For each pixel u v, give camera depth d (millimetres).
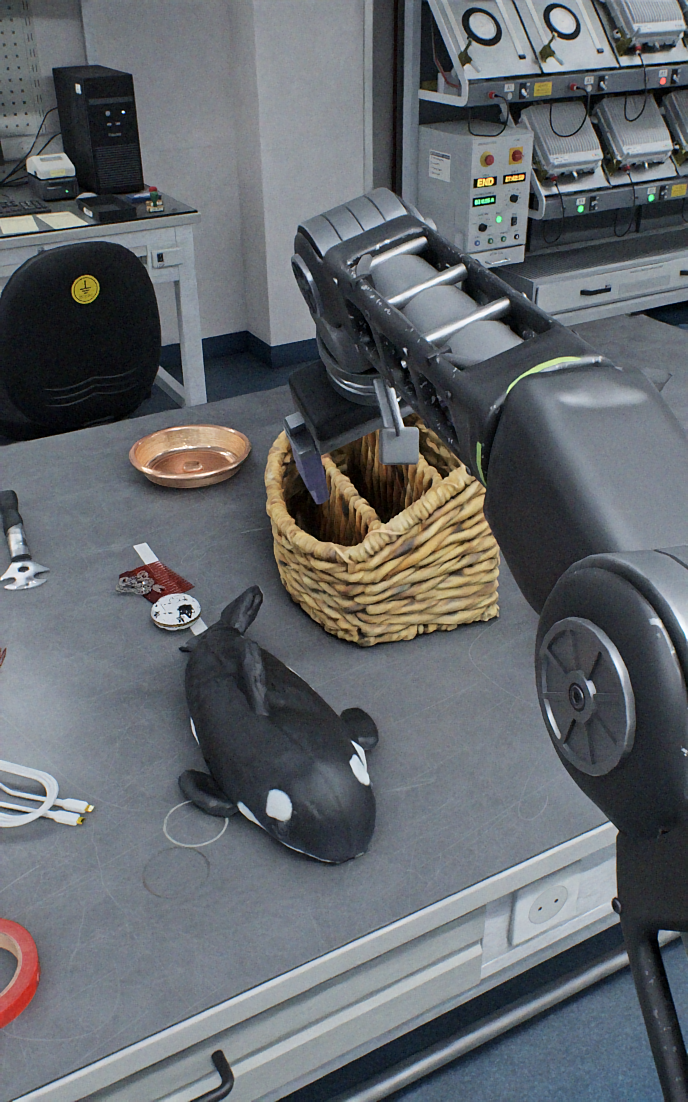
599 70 4471
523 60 4016
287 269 4287
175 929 910
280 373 4408
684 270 4711
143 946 895
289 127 4021
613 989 1810
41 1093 786
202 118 4094
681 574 330
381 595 1223
